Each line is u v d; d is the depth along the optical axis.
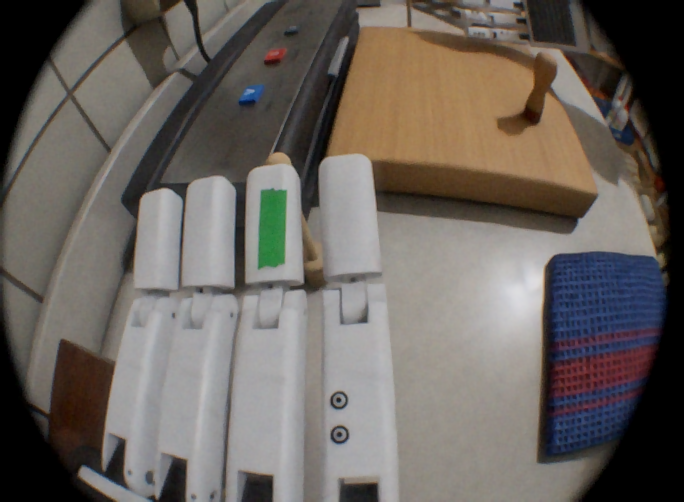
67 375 0.097
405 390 0.176
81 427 0.085
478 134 0.211
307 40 0.250
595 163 0.231
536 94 0.190
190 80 0.307
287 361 0.061
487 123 0.216
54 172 0.167
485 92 0.236
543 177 0.185
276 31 0.276
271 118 0.195
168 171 0.190
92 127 0.203
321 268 0.196
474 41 0.286
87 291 0.201
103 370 0.097
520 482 0.131
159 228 0.079
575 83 0.300
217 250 0.075
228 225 0.081
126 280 0.247
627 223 0.194
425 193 0.230
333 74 0.241
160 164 0.204
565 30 0.197
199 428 0.054
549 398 0.147
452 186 0.216
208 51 0.325
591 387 0.132
